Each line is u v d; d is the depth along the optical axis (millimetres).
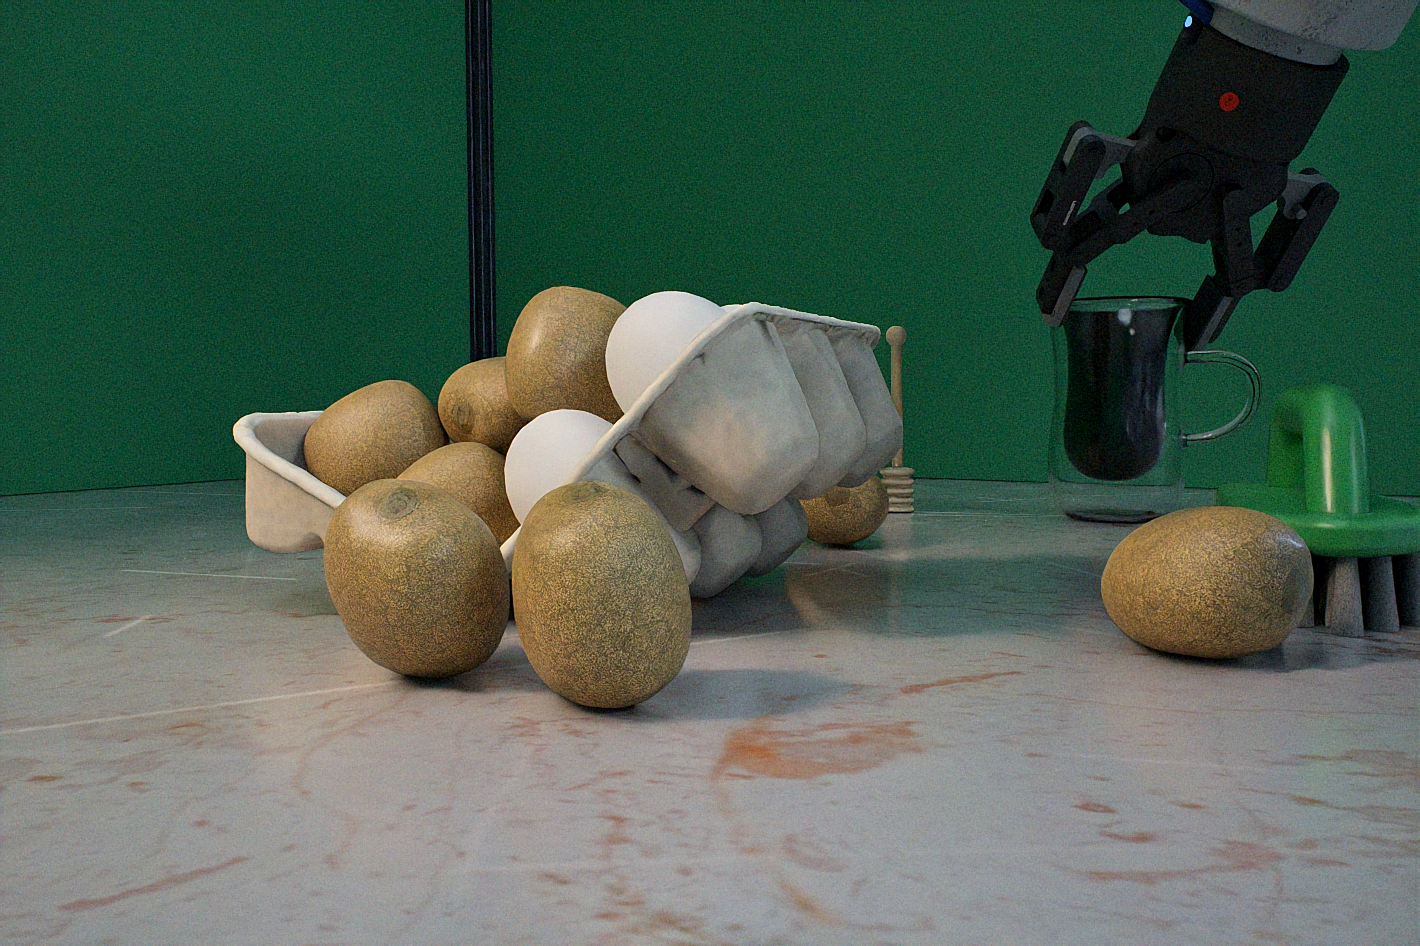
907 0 967
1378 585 346
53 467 866
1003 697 271
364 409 395
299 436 411
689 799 203
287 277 1032
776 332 334
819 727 247
